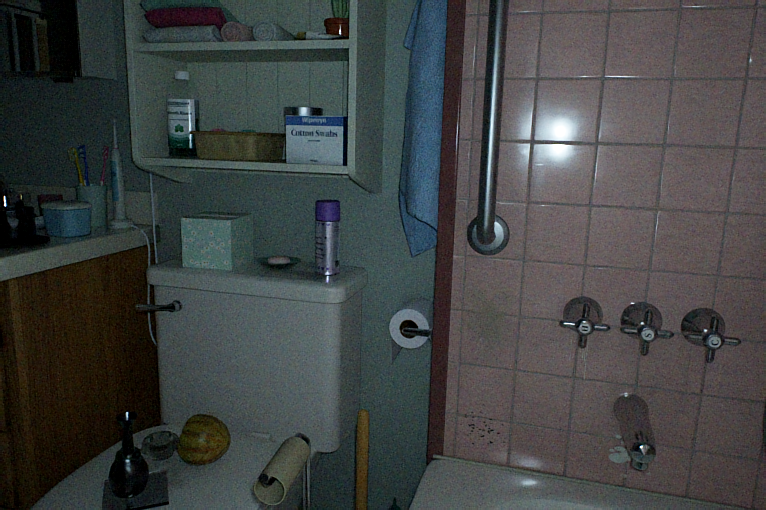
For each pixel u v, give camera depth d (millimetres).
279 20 1305
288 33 1229
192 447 1040
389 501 1458
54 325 1212
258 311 1228
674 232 1021
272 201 1397
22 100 1544
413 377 1379
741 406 1042
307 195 1369
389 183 1310
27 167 1579
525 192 1078
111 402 1394
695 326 1013
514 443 1172
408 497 1441
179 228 1482
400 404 1401
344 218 1354
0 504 1194
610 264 1060
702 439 1071
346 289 1189
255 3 1313
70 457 1283
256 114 1361
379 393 1411
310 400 1232
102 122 1488
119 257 1381
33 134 1554
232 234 1265
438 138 1109
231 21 1168
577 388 1117
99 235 1321
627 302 1064
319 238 1241
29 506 1195
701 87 969
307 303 1193
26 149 1569
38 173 1573
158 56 1284
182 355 1302
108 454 1120
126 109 1462
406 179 1175
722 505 1076
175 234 1489
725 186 986
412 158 1124
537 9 1016
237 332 1251
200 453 1042
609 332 1082
